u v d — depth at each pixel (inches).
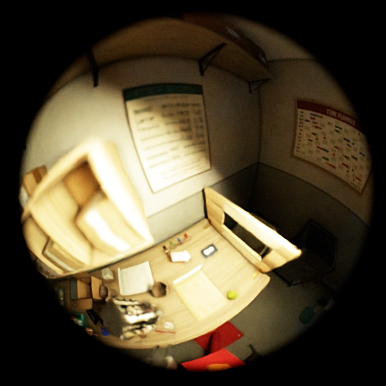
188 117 17.29
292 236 34.90
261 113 28.78
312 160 18.77
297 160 24.93
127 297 12.36
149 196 20.89
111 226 8.54
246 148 33.13
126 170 15.70
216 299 13.32
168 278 19.17
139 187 18.69
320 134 11.85
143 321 5.95
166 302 13.37
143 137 14.70
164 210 24.91
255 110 26.98
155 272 20.48
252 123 29.16
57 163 5.14
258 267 16.80
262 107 26.66
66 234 5.06
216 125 22.05
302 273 16.44
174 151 19.40
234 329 12.81
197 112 17.63
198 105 16.84
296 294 14.82
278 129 26.49
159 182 20.59
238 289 14.68
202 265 21.89
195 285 16.97
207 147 23.39
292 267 22.14
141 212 15.35
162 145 17.44
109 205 7.70
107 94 6.79
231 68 12.45
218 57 8.44
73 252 4.94
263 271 15.37
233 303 11.93
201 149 22.74
